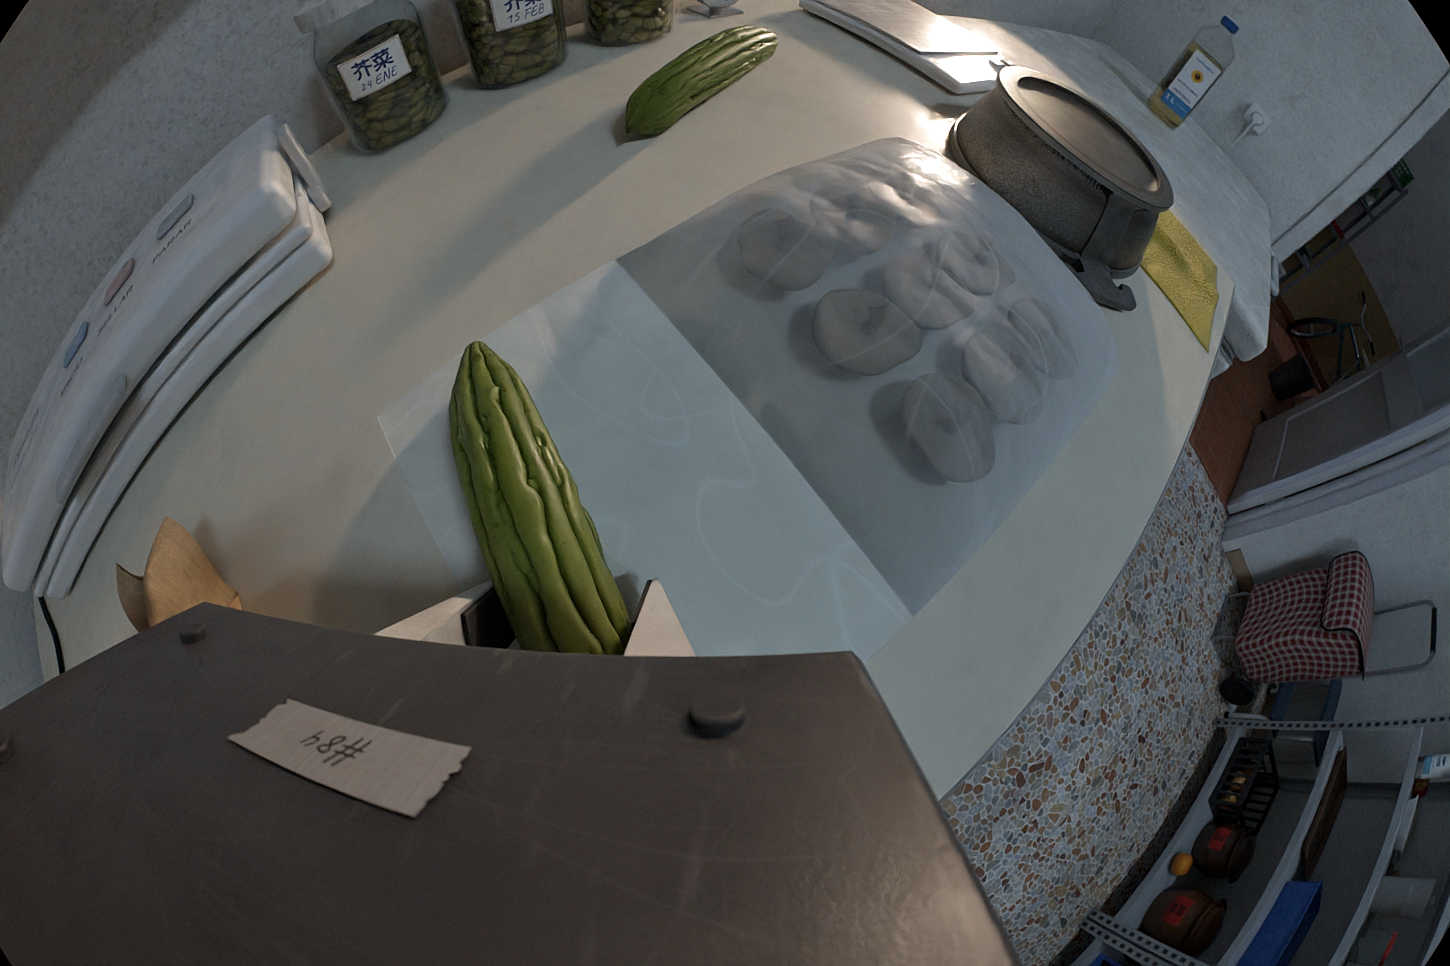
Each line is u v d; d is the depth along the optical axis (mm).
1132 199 176
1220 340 248
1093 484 193
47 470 78
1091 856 883
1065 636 173
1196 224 324
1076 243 219
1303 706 805
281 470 166
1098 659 1047
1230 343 338
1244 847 562
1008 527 183
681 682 55
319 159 224
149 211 138
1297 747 718
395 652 57
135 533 144
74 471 92
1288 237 505
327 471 168
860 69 278
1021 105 188
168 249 112
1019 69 206
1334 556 684
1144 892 727
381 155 223
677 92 208
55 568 100
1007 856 892
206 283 129
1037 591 177
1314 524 747
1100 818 918
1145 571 1128
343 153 225
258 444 167
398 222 205
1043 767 962
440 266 198
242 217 124
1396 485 384
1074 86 383
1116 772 958
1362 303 1014
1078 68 424
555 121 233
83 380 91
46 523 84
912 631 170
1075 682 1027
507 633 145
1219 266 284
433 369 183
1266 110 348
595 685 53
